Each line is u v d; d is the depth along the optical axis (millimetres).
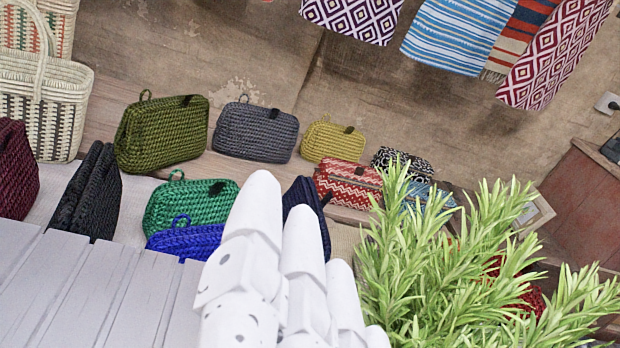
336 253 1100
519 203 308
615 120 1901
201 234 711
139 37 1404
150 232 856
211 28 1413
